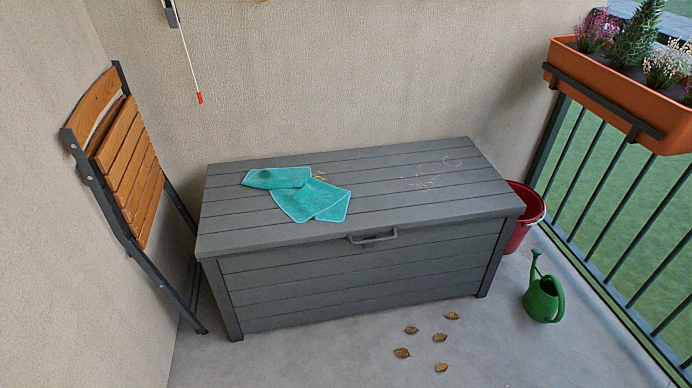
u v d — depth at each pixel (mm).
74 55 1011
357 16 1266
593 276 1574
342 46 1320
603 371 1387
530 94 1607
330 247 1231
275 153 1544
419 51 1387
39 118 832
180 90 1309
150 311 1274
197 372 1377
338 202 1271
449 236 1316
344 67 1369
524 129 1724
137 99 1301
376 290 1440
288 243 1154
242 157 1526
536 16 1392
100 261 999
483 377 1364
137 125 1215
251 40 1249
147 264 1162
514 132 1723
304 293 1362
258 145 1505
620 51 1168
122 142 1100
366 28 1297
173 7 1120
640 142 1110
